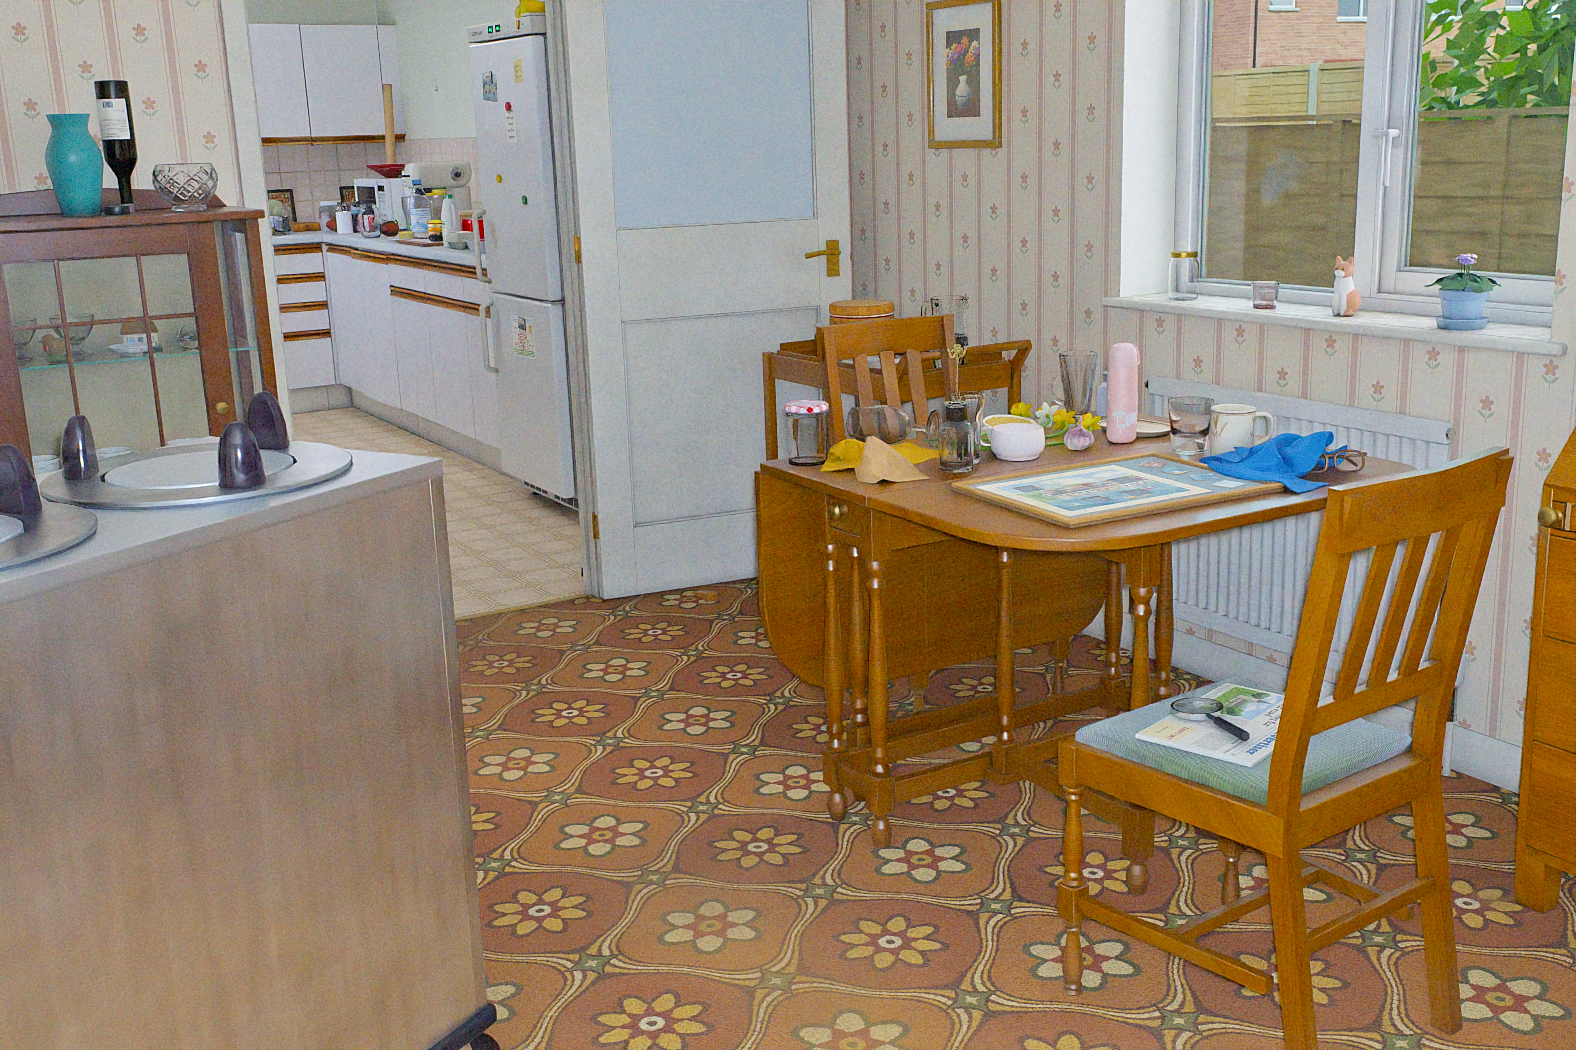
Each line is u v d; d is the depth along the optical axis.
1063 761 2.530
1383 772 2.374
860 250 5.114
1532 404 3.182
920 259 4.846
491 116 5.853
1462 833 3.155
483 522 5.925
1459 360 3.307
